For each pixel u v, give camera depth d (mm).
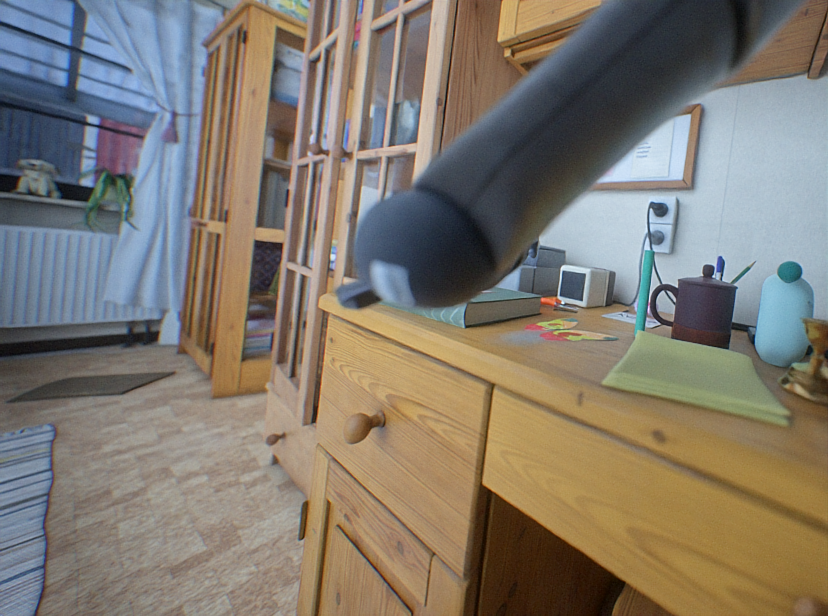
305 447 736
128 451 873
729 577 157
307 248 901
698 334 351
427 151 546
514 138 117
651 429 171
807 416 200
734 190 607
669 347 301
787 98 570
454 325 316
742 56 140
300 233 883
